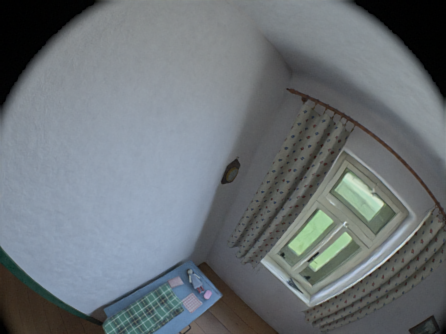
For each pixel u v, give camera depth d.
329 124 0.677
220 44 0.352
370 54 0.159
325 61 0.382
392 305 0.619
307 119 0.738
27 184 0.199
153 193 0.686
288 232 1.295
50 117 0.175
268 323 1.700
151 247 0.959
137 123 0.410
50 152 0.230
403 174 0.487
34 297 0.693
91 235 0.524
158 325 0.927
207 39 0.311
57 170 0.278
